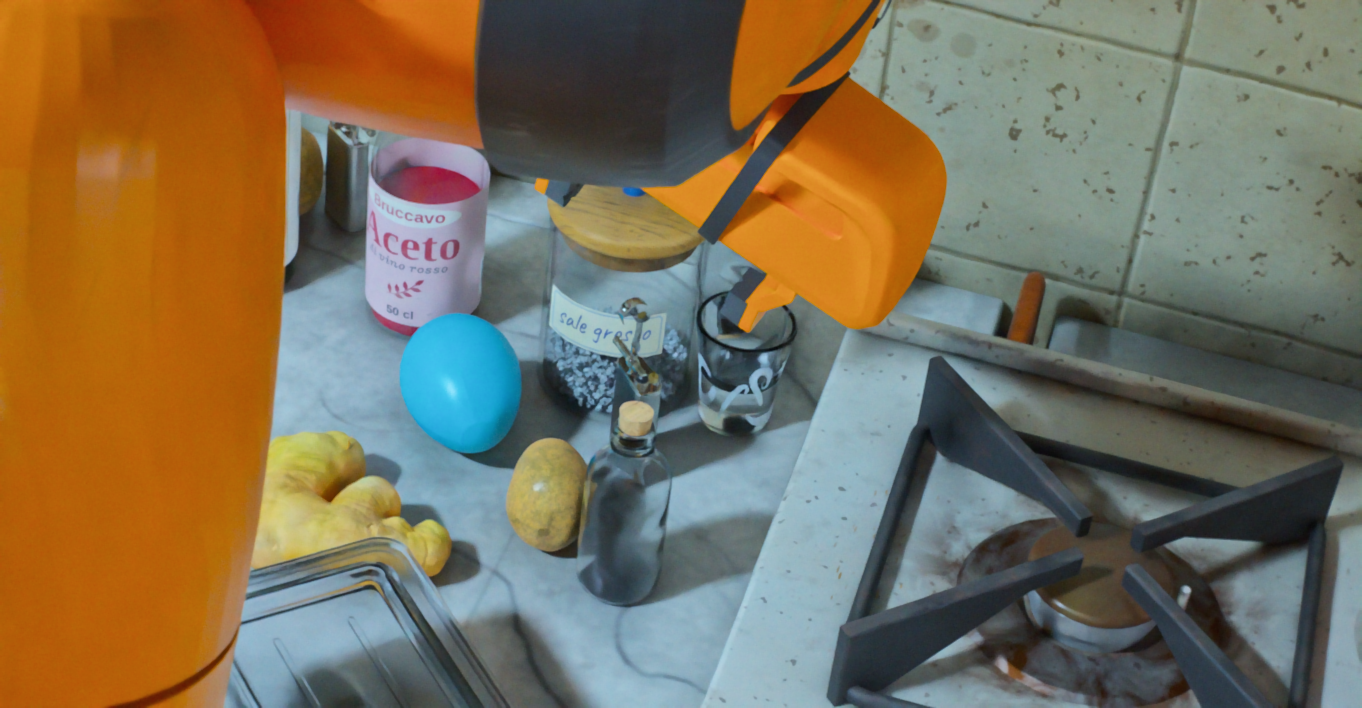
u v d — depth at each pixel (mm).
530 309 1370
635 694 1154
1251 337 1394
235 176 374
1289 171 1329
